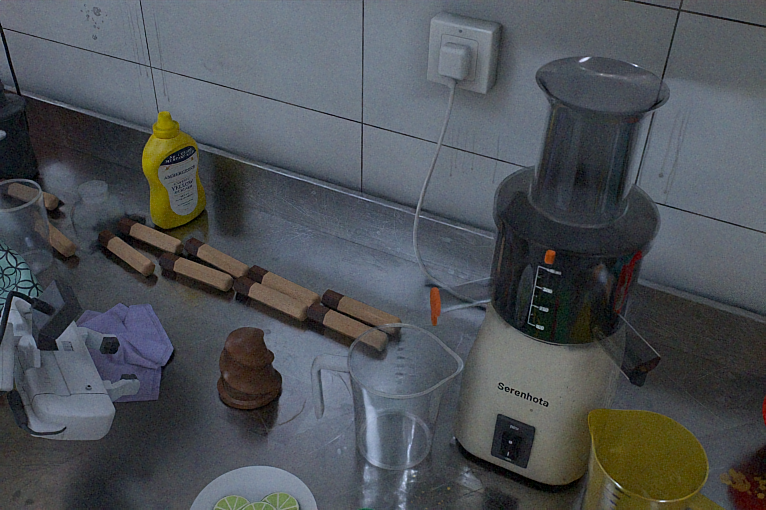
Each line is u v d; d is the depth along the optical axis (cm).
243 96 123.9
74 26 133.2
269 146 127.2
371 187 121.9
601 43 92.8
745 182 93.8
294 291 112.7
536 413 83.3
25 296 75.0
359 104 114.3
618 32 91.2
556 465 86.1
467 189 113.6
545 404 82.5
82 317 110.4
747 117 89.5
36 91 147.6
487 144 107.8
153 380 101.2
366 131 116.4
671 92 92.0
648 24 89.1
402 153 115.5
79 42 134.7
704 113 91.5
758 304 101.8
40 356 78.6
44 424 73.6
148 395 99.2
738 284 101.6
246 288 113.4
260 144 127.9
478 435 89.1
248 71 120.6
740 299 102.7
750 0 82.7
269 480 88.1
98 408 76.6
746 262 99.4
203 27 120.0
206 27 119.7
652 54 90.7
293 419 96.8
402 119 112.2
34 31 138.6
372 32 106.6
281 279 114.6
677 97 92.0
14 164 134.7
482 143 108.1
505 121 104.6
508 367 83.0
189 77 127.1
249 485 87.8
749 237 97.4
